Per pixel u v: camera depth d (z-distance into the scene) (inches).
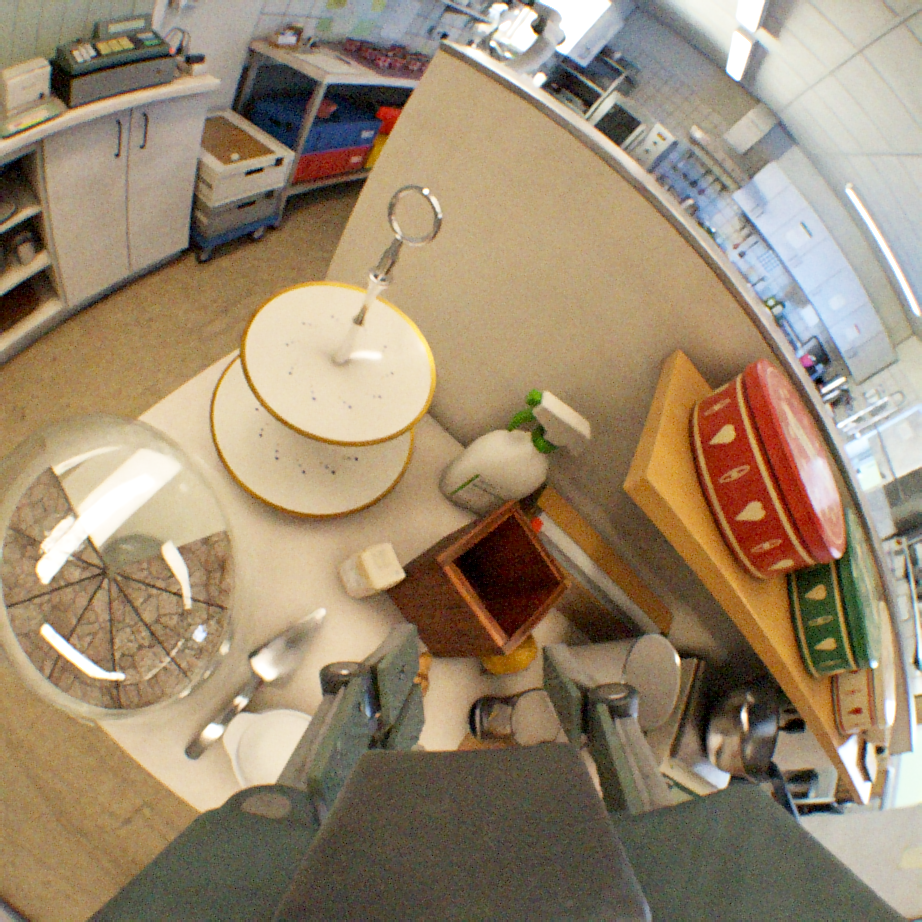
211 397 17.24
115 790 26.35
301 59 42.46
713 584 10.55
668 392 12.43
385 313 18.08
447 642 17.55
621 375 17.46
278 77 53.64
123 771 28.22
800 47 35.46
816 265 121.51
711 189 138.55
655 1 72.92
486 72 11.17
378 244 19.35
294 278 68.83
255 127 52.18
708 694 23.40
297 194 78.65
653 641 19.74
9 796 16.30
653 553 23.01
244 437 17.75
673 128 128.35
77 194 28.27
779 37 38.73
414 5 53.98
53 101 17.10
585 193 13.14
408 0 51.51
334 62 46.70
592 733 5.19
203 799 11.36
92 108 19.90
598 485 22.15
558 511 22.78
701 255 12.32
